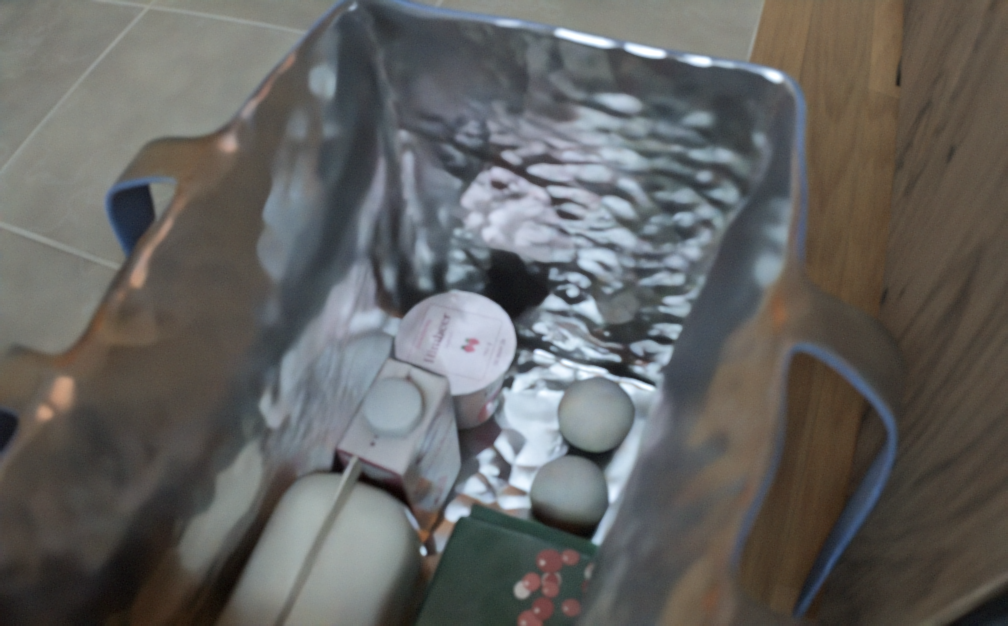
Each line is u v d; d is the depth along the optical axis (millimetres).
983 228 316
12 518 271
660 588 258
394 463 435
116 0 863
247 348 354
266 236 366
